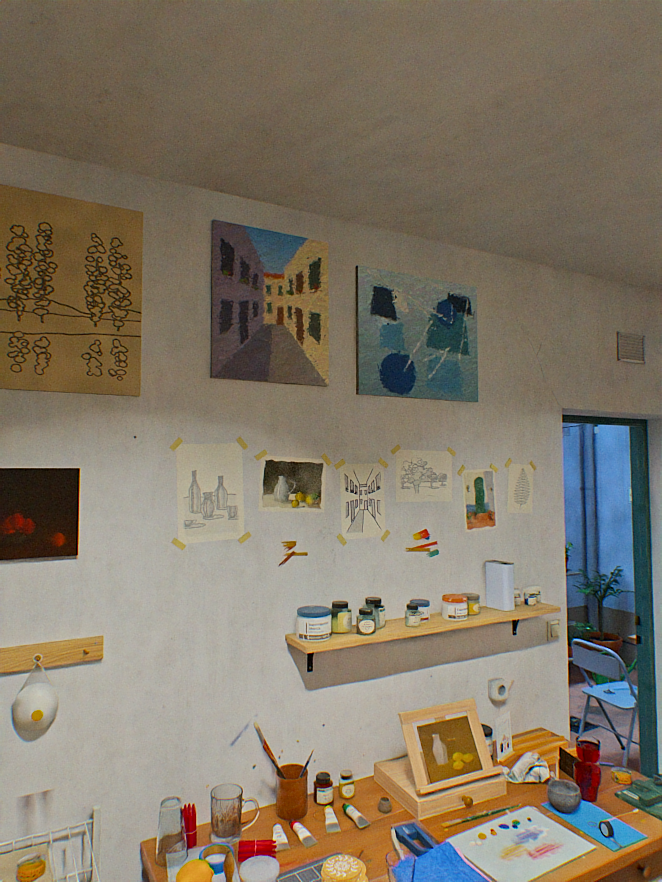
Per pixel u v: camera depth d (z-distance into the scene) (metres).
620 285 2.869
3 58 1.306
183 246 1.868
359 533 2.115
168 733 1.772
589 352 2.740
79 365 1.690
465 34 1.238
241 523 1.910
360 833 1.752
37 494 1.623
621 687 3.890
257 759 1.898
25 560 1.618
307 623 1.874
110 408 1.741
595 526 5.949
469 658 2.321
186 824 1.687
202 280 1.891
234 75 1.364
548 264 2.618
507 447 2.471
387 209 2.064
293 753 1.956
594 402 2.739
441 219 2.147
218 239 1.903
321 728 2.008
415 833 1.724
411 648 2.196
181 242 1.865
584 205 2.038
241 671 1.887
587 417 3.001
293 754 1.956
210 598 1.852
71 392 1.682
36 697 1.567
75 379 1.683
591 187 1.908
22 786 1.588
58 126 1.563
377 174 1.820
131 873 1.705
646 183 1.883
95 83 1.390
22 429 1.630
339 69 1.345
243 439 1.929
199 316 1.881
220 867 1.579
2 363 1.600
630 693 3.752
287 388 2.012
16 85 1.397
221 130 1.583
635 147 1.673
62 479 1.654
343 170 1.796
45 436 1.656
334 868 1.547
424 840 1.692
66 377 1.673
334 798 1.940
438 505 2.287
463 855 1.645
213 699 1.841
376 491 2.157
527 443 2.526
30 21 1.199
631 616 5.665
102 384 1.717
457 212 2.090
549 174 1.824
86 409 1.710
